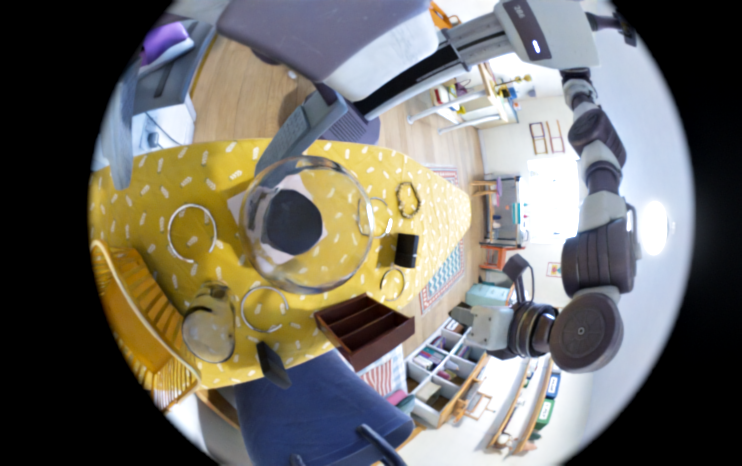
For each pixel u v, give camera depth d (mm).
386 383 779
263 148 155
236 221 124
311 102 88
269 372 100
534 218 2738
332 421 188
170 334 53
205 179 111
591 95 171
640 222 527
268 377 97
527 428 431
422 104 1830
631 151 576
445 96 1455
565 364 56
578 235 117
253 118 731
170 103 60
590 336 51
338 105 81
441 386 1250
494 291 2481
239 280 135
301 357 171
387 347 152
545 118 2128
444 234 405
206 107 507
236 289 131
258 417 128
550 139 2137
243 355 118
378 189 269
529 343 113
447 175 2137
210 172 115
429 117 1916
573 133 173
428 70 579
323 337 197
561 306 2026
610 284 64
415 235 271
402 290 304
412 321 179
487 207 3298
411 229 322
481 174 3135
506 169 2908
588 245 96
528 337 112
